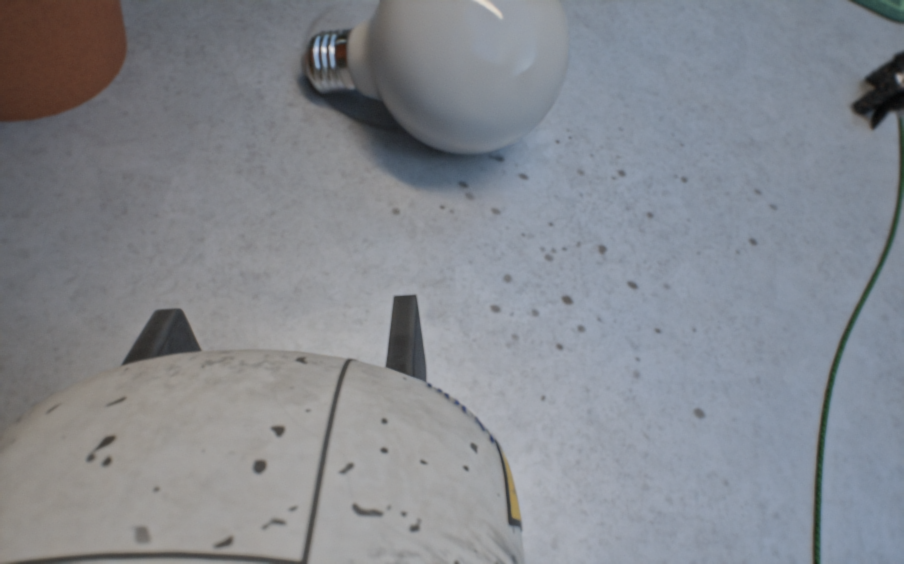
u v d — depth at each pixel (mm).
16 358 189
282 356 71
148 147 232
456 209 248
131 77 245
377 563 53
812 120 321
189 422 60
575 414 219
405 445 64
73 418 64
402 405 69
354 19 285
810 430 236
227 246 220
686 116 302
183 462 56
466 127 215
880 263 282
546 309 236
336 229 233
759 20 351
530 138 274
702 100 310
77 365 192
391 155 254
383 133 258
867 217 296
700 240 268
